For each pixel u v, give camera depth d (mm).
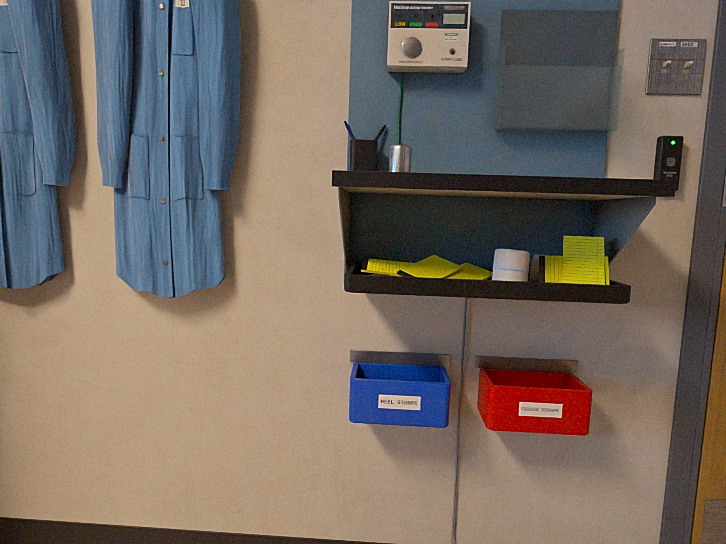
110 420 1228
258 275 1165
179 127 1067
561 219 1100
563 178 819
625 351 1137
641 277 1116
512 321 1144
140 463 1236
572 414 1027
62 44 1090
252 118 1125
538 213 1101
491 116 1083
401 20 1024
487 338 1152
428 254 1125
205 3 1011
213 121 1058
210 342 1190
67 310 1202
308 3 1090
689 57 1053
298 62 1105
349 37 1093
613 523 1185
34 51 1052
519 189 824
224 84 1045
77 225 1176
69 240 1181
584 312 1132
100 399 1223
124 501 1251
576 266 965
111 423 1229
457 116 1087
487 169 1097
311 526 1230
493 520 1201
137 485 1244
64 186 1167
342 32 1093
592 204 1093
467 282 910
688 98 1068
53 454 1247
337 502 1219
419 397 1041
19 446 1250
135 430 1227
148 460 1234
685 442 1141
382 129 1087
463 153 1096
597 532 1190
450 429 1181
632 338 1133
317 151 1125
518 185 824
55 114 1087
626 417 1154
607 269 955
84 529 1262
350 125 1103
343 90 1106
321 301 1164
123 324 1198
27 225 1135
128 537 1258
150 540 1256
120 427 1228
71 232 1179
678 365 1134
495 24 1062
